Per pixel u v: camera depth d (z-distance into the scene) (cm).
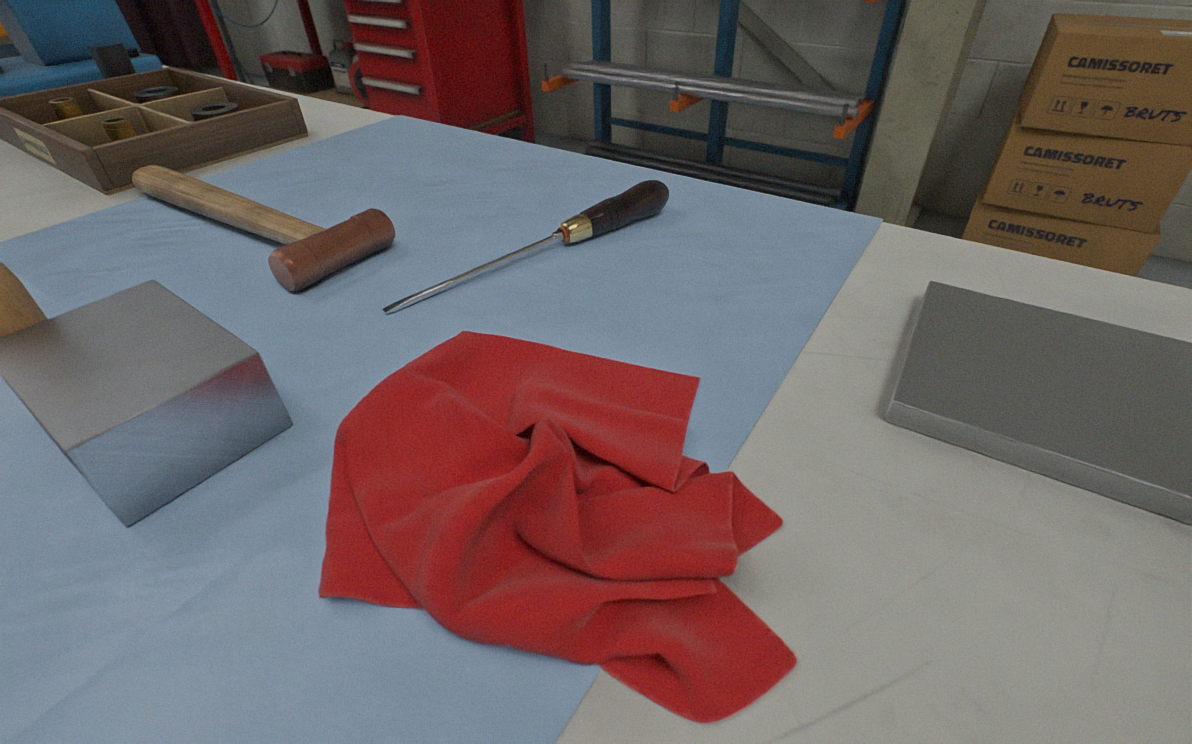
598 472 26.5
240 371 27.5
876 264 44.1
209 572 24.2
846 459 28.7
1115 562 24.1
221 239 48.8
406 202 54.4
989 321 35.4
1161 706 19.8
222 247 47.6
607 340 36.7
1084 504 26.4
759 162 283.7
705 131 290.8
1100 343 33.5
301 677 20.8
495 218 51.3
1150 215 174.2
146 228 50.7
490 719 19.7
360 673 20.9
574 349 36.0
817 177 272.0
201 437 27.1
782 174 280.4
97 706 20.2
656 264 44.4
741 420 30.9
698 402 32.0
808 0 237.2
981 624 22.1
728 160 292.0
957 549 24.7
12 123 63.8
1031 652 21.3
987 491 27.1
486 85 290.2
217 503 27.0
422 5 240.1
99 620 22.6
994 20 208.7
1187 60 153.3
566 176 59.0
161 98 74.7
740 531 25.4
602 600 20.7
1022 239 196.6
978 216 200.8
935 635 21.8
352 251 43.3
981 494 26.9
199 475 27.7
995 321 35.4
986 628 22.0
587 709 20.0
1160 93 159.2
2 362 27.5
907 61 195.9
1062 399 29.8
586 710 19.9
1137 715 19.6
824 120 257.5
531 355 35.3
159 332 29.3
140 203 55.0
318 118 77.0
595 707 20.0
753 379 33.5
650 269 43.8
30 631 22.3
